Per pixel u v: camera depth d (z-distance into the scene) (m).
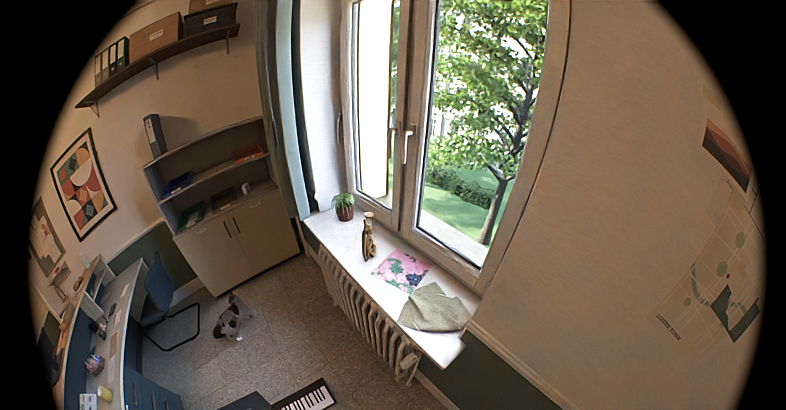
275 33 0.493
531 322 0.481
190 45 0.488
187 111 0.899
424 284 0.969
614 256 0.260
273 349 1.471
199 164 1.248
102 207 0.573
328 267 1.328
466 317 0.838
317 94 0.902
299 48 0.663
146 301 1.076
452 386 1.032
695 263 0.112
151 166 0.828
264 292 1.873
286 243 2.025
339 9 0.586
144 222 1.036
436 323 0.808
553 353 0.451
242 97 1.188
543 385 0.502
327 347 1.540
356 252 1.108
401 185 0.985
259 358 1.396
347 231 1.239
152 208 1.059
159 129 0.737
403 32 0.500
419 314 0.849
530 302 0.462
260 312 1.706
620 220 0.230
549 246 0.370
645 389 0.220
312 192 1.326
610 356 0.308
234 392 1.152
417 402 1.274
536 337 0.483
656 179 0.147
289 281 1.997
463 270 0.910
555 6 0.155
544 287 0.415
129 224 0.900
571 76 0.179
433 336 0.781
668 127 0.089
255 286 1.917
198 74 0.761
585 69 0.153
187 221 1.294
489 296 0.567
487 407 0.843
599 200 0.251
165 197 0.958
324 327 1.666
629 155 0.173
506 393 0.683
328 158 1.208
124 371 0.460
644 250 0.204
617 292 0.271
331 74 0.866
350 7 0.551
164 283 1.138
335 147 1.193
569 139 0.246
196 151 1.163
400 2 0.407
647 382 0.217
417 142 0.769
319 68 0.801
